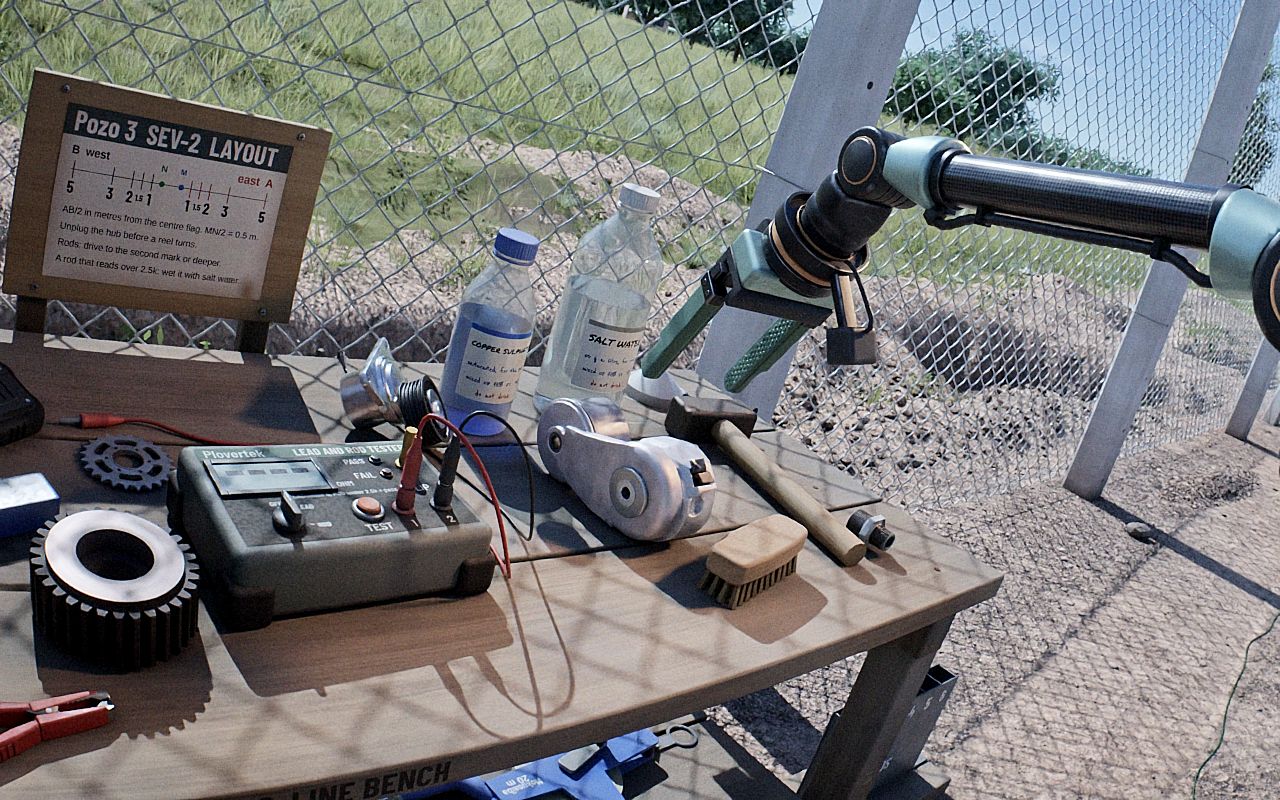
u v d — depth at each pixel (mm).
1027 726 1650
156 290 670
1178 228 436
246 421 645
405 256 2949
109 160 613
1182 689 1955
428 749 419
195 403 629
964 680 1755
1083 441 3169
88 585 347
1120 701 1836
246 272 735
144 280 659
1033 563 2460
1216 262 406
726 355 1582
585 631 591
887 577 836
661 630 628
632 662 577
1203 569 2778
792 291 639
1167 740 1714
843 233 609
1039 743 1599
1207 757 1677
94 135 598
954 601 844
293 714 394
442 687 474
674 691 563
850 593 783
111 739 307
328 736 392
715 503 865
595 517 752
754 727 1404
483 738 448
